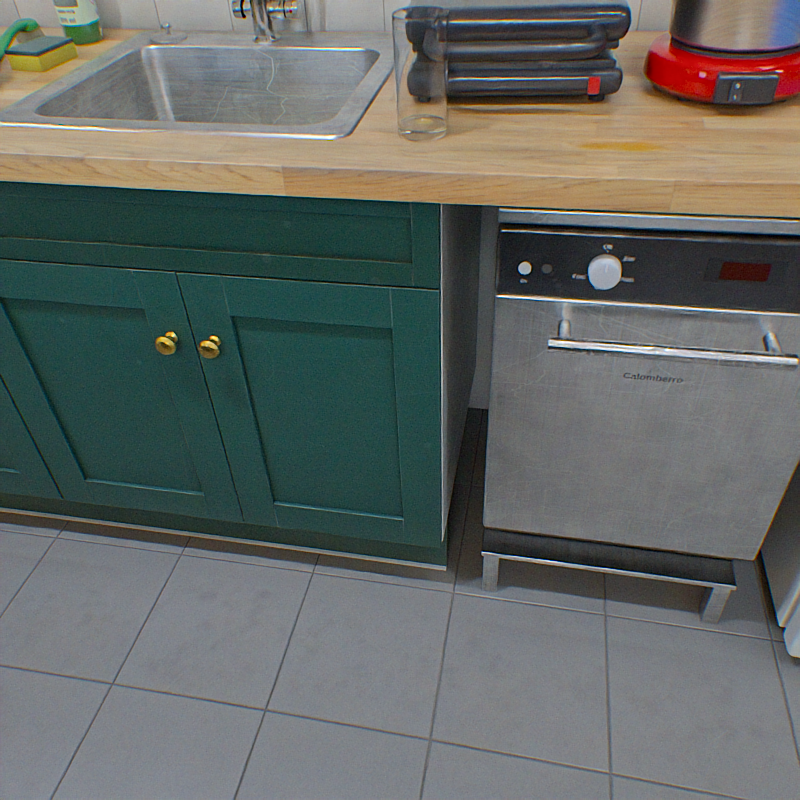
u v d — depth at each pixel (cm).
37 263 111.0
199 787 120.4
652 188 81.2
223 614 145.4
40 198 104.1
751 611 141.1
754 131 89.4
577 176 82.0
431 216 92.9
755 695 128.4
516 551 138.1
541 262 93.1
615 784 118.0
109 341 119.7
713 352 90.9
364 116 100.2
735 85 90.4
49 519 167.0
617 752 121.8
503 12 93.8
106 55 128.0
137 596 149.7
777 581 136.6
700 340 96.4
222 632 142.3
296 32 135.0
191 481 139.6
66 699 133.3
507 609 143.4
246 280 105.3
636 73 108.9
